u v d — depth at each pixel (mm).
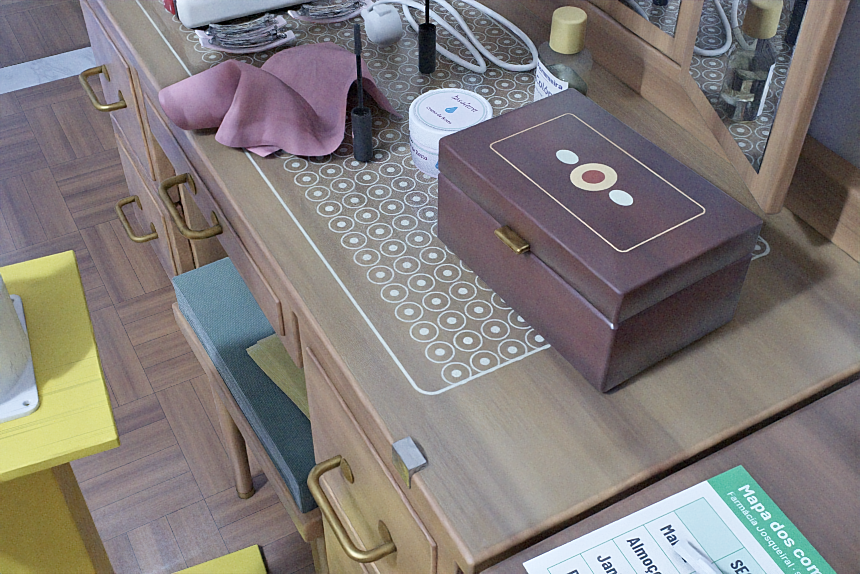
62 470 838
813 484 566
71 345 750
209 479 1505
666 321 657
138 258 1872
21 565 826
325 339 709
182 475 1510
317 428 822
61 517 807
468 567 583
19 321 729
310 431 1016
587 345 656
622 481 621
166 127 979
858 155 773
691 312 671
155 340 1716
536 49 990
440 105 831
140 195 1305
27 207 1981
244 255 846
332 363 703
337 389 733
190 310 1174
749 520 547
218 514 1460
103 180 2048
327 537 970
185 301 1177
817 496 560
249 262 838
